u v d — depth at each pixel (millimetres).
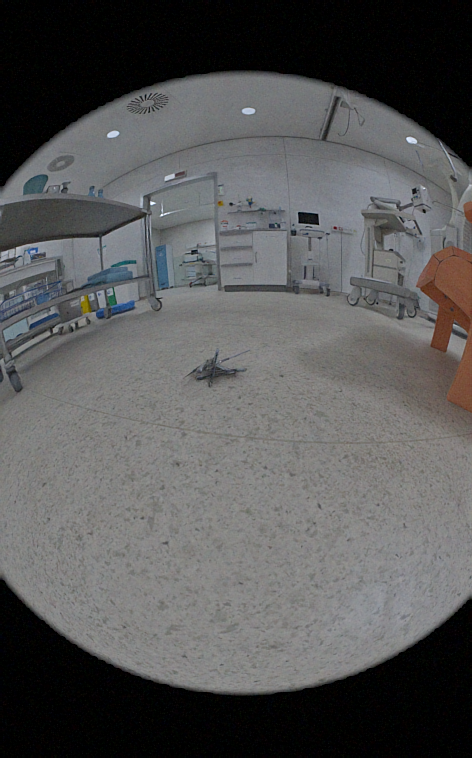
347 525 151
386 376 420
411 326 1043
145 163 1550
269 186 1850
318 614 70
